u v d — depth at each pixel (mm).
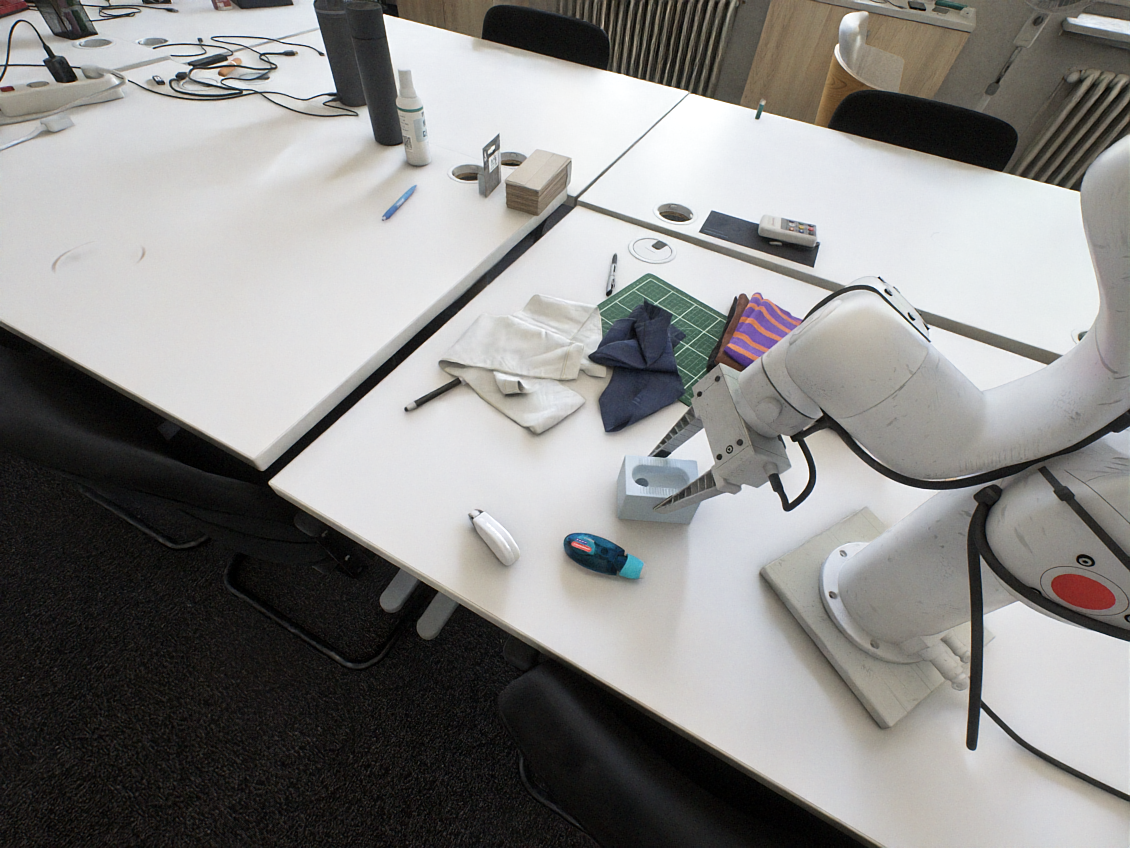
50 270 726
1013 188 1232
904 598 429
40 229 786
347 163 1003
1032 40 2141
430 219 895
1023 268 989
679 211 1050
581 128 1249
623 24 3013
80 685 1031
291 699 1045
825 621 498
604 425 656
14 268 723
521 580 517
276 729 1010
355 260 800
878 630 473
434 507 562
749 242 966
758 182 1139
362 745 1004
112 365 622
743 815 504
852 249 982
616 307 814
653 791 387
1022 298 919
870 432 320
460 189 973
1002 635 521
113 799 922
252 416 590
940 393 296
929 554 394
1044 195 1221
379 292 754
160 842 891
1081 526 240
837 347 297
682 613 508
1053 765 448
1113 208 193
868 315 295
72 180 883
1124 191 190
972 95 2562
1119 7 2298
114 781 938
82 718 996
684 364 741
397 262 806
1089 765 451
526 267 870
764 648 493
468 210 926
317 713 1033
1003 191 1216
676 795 428
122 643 1086
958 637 498
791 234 947
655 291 851
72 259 746
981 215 1123
